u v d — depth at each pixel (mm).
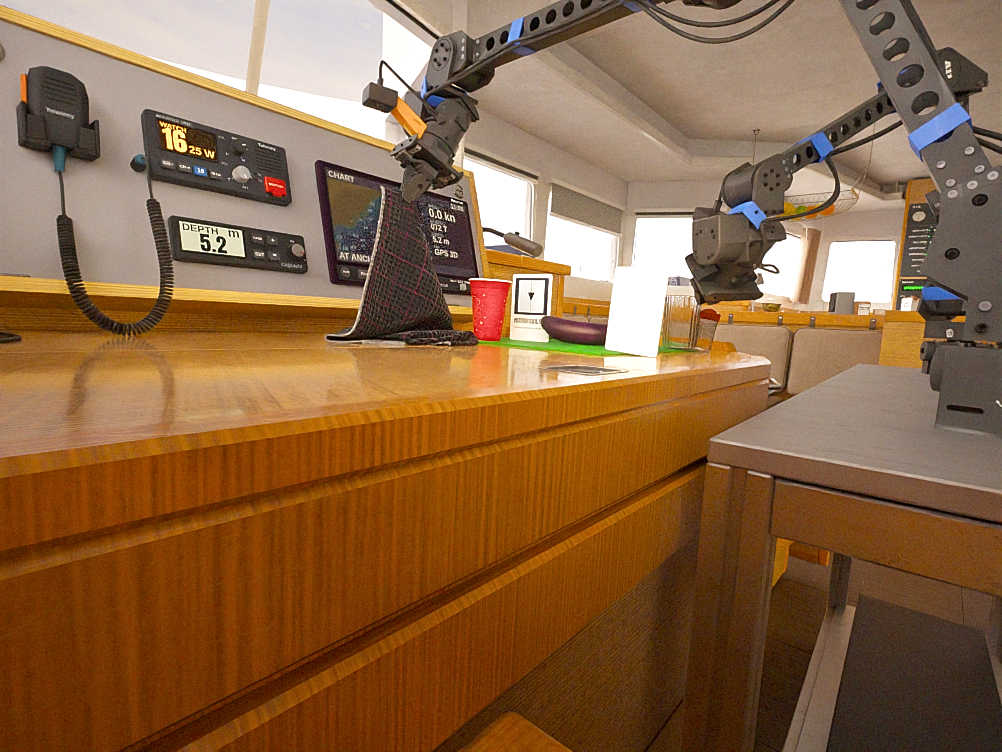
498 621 211
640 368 564
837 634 1165
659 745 451
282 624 137
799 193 3878
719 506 330
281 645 137
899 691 842
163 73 760
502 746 203
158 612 114
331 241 918
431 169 774
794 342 2907
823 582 1716
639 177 3669
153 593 113
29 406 223
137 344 545
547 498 229
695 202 3687
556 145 3082
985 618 1544
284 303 841
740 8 1961
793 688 1199
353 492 150
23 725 98
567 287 3361
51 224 636
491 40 747
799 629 1438
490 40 746
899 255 3823
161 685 116
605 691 355
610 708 364
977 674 894
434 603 191
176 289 725
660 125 3025
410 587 171
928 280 462
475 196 1250
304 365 430
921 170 3607
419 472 169
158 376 328
